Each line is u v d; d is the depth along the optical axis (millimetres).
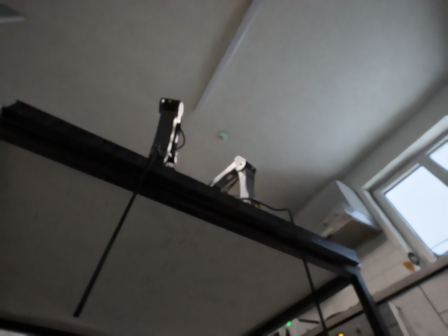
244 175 1058
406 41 1958
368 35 1933
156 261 816
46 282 885
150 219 699
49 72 2085
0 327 1021
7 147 559
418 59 2037
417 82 2147
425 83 2152
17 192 638
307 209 2606
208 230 728
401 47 1983
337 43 1965
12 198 650
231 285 903
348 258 788
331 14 1850
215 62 2046
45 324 1078
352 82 2146
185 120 2349
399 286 1262
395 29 1909
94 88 2167
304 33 1923
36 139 523
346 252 804
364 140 2483
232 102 2248
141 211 681
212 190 659
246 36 1934
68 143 539
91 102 2241
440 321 1080
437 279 1153
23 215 687
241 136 2452
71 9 1824
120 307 995
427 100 2242
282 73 2100
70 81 2130
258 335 1091
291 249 729
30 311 1009
